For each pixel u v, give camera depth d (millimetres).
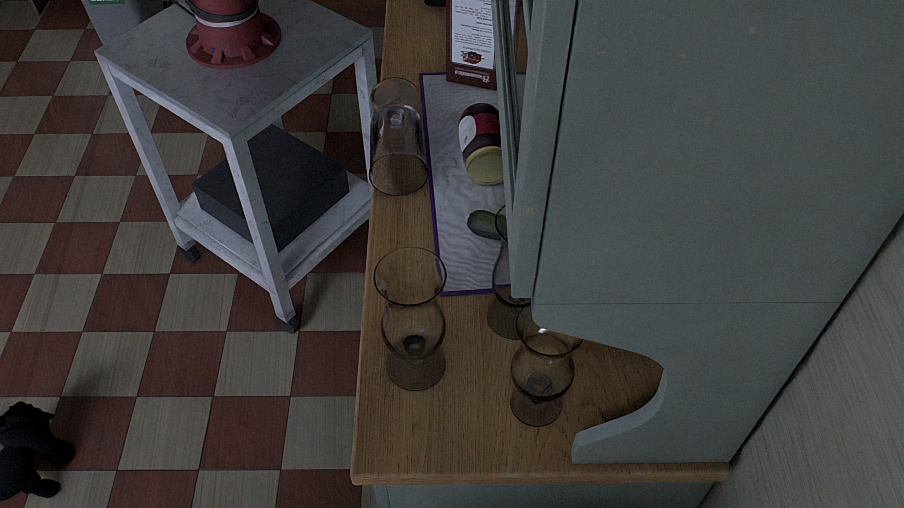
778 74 483
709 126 518
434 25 1535
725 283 661
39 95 2737
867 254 631
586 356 1059
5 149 2563
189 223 2090
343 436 1927
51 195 2433
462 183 1259
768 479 895
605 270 644
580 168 548
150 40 1709
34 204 2408
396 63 1458
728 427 884
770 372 784
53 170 2502
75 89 2758
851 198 576
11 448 1766
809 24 454
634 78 485
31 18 3030
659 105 503
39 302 2174
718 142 530
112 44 1700
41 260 2269
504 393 1023
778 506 867
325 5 3080
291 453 1897
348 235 2105
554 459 965
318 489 1841
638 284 660
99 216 2378
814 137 527
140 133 1862
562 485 1016
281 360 2062
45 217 2375
